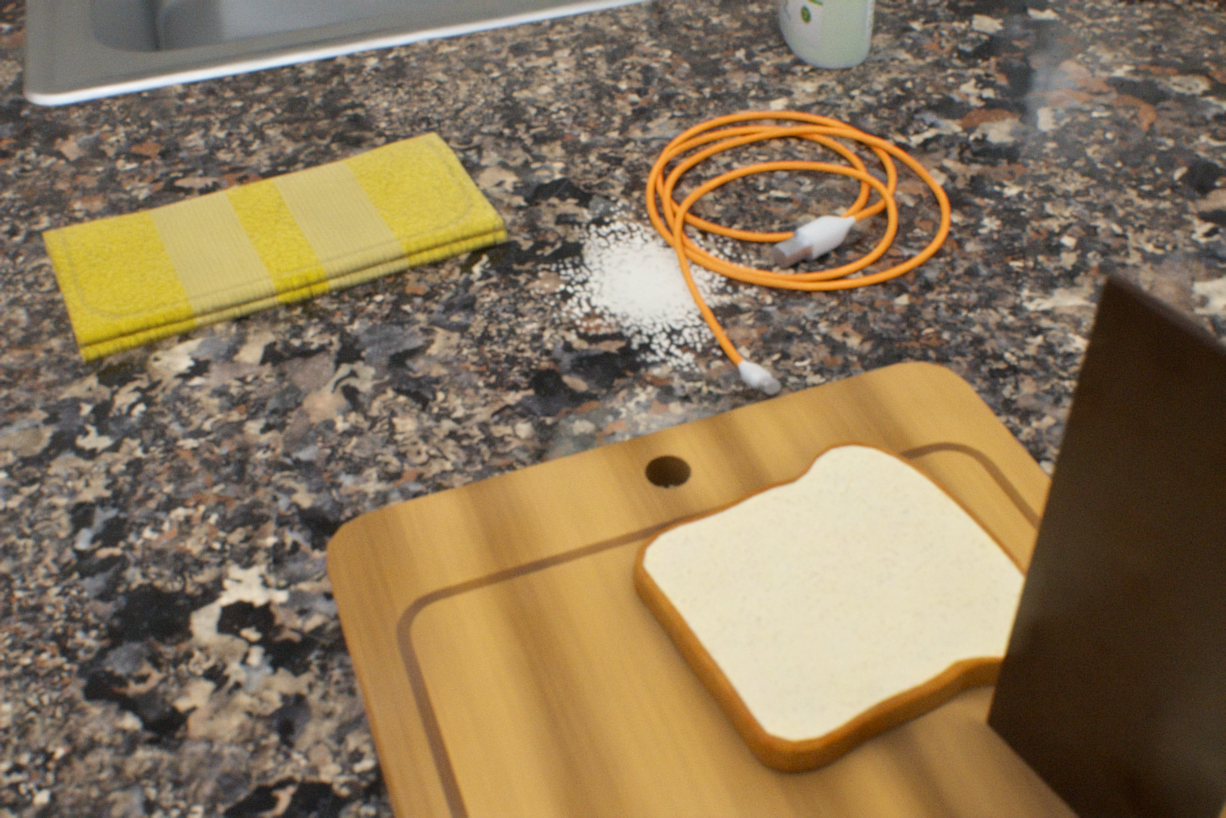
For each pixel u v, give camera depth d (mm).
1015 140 709
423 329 612
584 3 836
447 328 612
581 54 796
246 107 765
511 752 428
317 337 611
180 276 629
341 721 459
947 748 424
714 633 443
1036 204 666
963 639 438
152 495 541
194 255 643
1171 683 347
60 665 481
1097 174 683
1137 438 325
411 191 674
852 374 579
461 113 751
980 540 469
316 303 629
